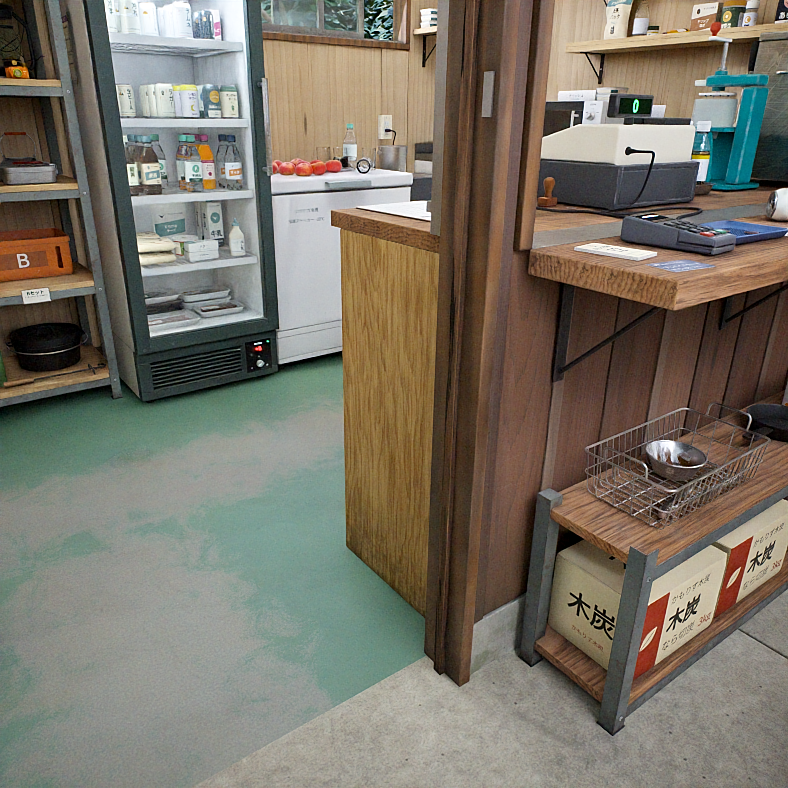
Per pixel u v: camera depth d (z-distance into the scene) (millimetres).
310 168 2861
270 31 3095
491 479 1231
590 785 1179
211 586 1663
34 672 1403
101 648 1468
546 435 1296
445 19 1059
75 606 1591
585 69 3459
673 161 1633
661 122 1592
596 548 1396
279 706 1329
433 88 3706
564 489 1347
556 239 1161
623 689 1234
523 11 930
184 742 1251
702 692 1372
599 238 1175
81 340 3024
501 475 1255
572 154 1593
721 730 1287
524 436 1258
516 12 911
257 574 1708
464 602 1292
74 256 2853
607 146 1512
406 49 3513
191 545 1820
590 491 1340
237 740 1256
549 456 1318
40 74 2574
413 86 3626
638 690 1288
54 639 1491
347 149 3262
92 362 2797
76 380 2628
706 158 1834
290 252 2858
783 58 1999
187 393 2804
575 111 3110
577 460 1394
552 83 3643
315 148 3402
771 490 1366
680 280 880
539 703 1342
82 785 1169
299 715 1310
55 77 2644
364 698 1349
